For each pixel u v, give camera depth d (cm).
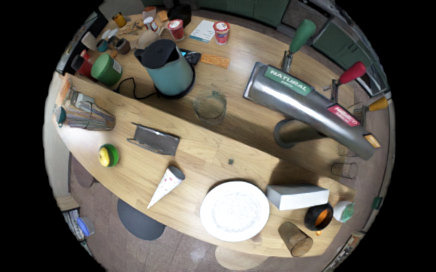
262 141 61.0
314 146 60.5
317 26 118.0
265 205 42.6
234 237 41.7
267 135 61.2
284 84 27.6
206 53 64.9
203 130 46.4
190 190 44.8
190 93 63.1
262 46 65.2
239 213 43.4
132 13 153.4
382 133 149.5
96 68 49.9
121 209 73.7
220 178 45.1
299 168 45.0
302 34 22.1
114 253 135.2
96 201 144.5
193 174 45.2
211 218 42.7
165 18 66.5
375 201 127.2
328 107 26.7
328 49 140.1
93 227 137.1
